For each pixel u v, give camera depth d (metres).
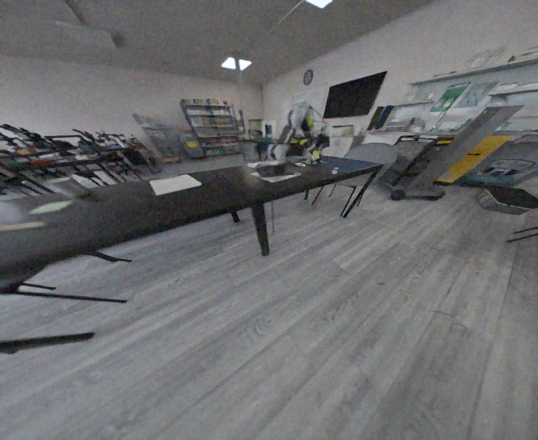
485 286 0.803
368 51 2.331
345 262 0.972
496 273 0.870
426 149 1.473
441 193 1.613
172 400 0.492
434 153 1.522
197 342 0.626
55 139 3.314
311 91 3.400
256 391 0.504
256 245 1.140
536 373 0.521
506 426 0.432
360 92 2.626
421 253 1.021
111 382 0.532
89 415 0.470
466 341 0.603
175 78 3.572
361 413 0.459
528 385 0.498
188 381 0.528
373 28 2.131
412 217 1.421
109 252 1.119
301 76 3.417
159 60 2.865
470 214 1.438
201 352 0.597
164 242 1.202
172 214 0.438
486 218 1.370
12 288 0.489
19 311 0.758
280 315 0.707
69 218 0.435
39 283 0.900
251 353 0.590
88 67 2.890
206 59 2.887
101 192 0.623
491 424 0.436
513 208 1.387
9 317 0.734
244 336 0.639
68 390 0.518
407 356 0.569
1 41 2.149
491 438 0.417
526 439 0.414
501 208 1.437
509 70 1.559
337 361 0.563
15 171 1.274
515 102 1.620
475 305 0.721
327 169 0.854
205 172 0.875
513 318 0.669
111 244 0.375
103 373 0.552
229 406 0.478
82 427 0.451
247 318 0.700
